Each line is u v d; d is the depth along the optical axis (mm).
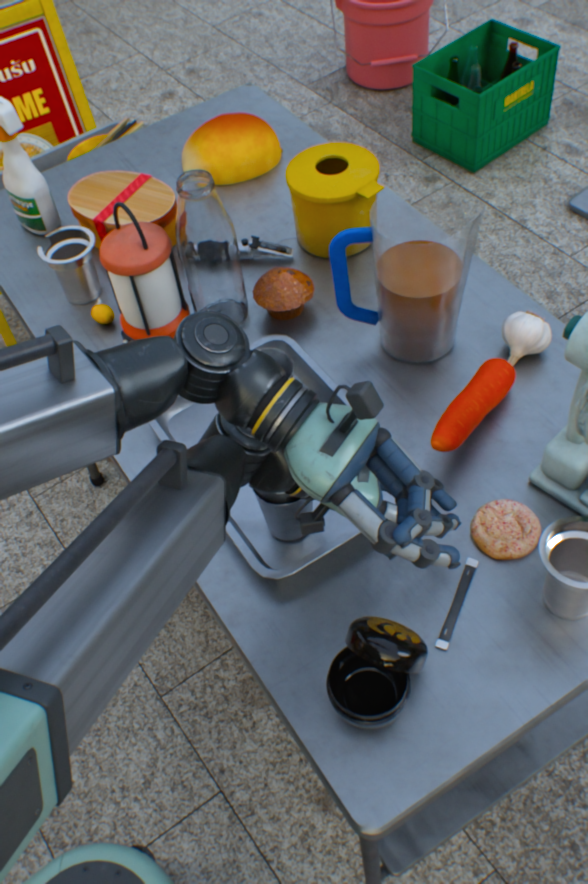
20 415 622
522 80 2534
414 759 851
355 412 683
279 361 1100
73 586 608
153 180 1377
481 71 2799
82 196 1371
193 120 1596
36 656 548
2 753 475
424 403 1125
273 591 982
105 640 579
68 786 547
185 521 680
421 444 1085
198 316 728
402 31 2817
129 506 639
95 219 1329
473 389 1054
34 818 515
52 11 1995
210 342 713
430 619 940
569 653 900
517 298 1223
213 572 1006
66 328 1289
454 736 861
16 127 1290
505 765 1282
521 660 901
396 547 701
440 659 911
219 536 752
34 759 501
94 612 585
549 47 2583
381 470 748
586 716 1313
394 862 1219
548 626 920
